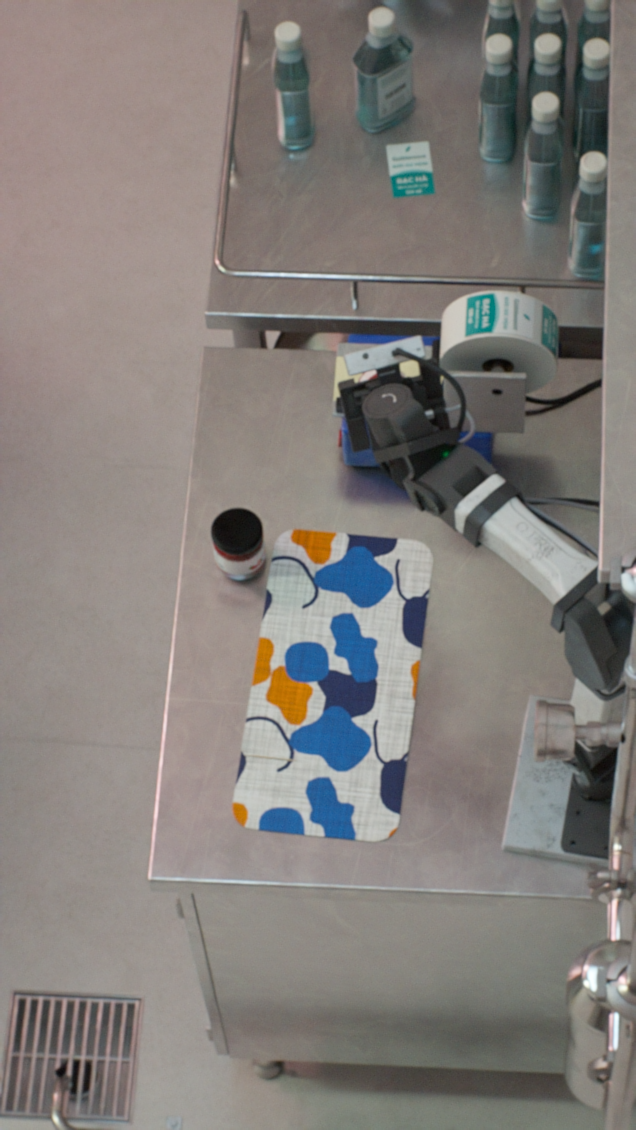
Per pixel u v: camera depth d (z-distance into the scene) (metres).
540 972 3.704
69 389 4.816
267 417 3.774
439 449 3.217
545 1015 3.852
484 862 3.466
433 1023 3.908
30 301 4.902
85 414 4.791
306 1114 4.208
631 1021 2.585
